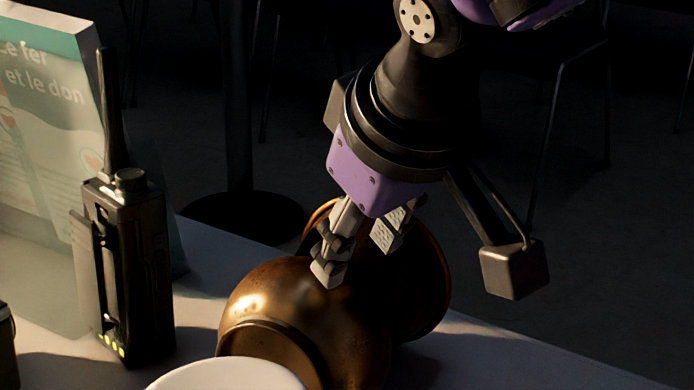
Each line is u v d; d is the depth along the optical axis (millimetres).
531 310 2129
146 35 3837
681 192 2755
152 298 652
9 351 616
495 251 445
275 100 3247
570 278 2268
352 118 455
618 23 3822
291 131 3003
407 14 398
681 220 2588
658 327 2097
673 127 3236
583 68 3780
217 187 2606
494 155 2923
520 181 2759
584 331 2065
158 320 662
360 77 459
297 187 2635
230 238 842
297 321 560
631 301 2189
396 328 630
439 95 431
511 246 446
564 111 3316
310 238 652
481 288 2203
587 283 2252
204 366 520
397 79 424
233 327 568
